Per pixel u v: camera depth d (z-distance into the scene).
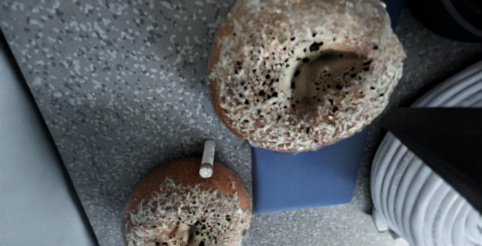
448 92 0.129
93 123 0.143
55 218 0.166
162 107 0.142
